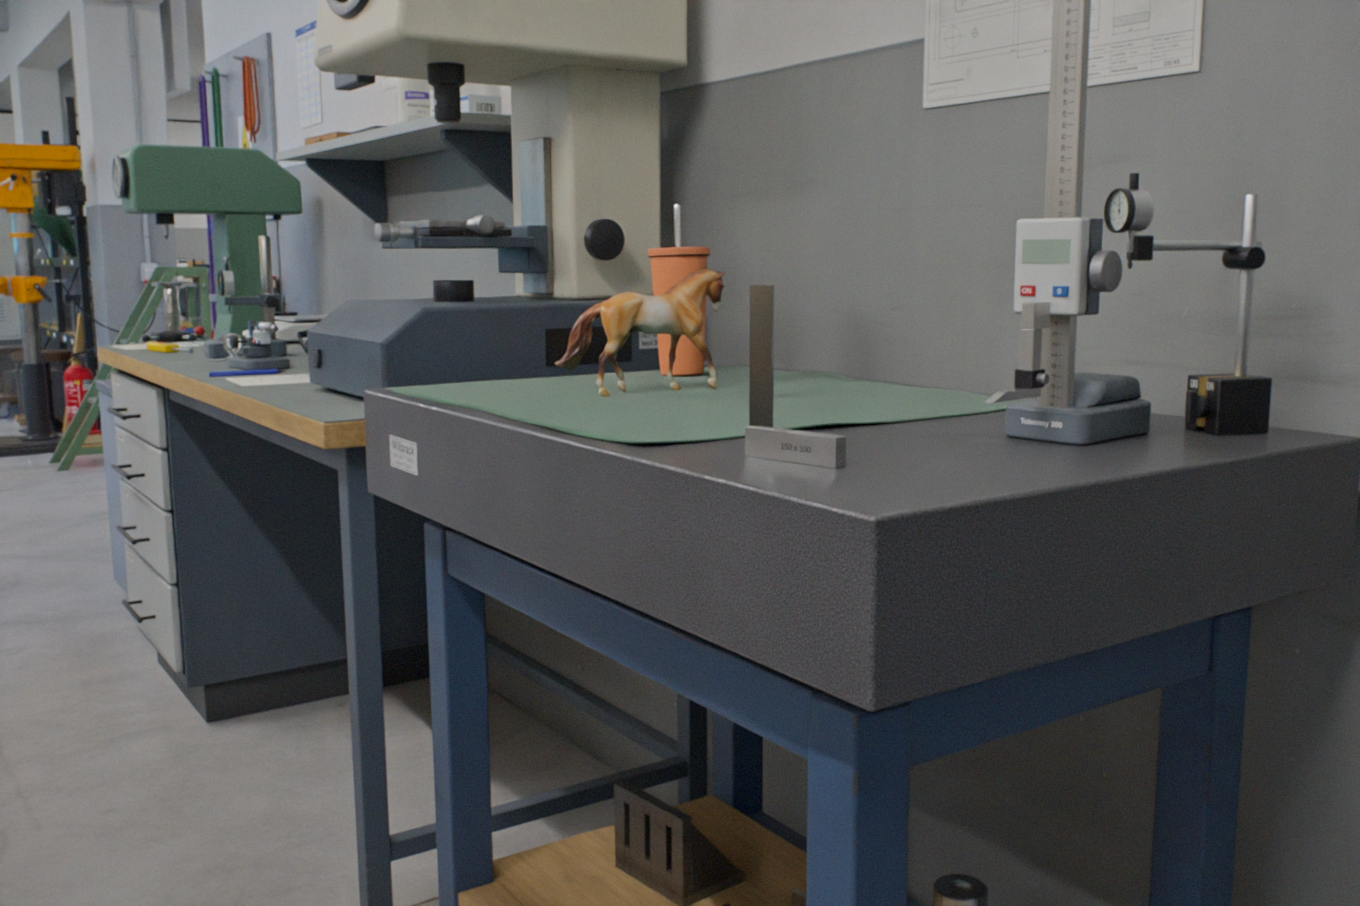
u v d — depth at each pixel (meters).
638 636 1.227
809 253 1.934
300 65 3.860
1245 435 1.205
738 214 2.076
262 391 2.103
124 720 2.920
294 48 3.904
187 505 2.790
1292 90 1.277
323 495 2.962
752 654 0.975
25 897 2.116
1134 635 1.024
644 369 2.084
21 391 8.184
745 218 2.061
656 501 1.072
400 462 1.567
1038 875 1.663
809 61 1.892
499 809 2.011
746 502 0.963
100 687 3.144
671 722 2.404
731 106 2.064
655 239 2.145
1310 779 1.331
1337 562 1.191
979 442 1.170
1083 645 0.988
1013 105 1.577
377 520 3.046
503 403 1.483
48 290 9.603
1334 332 1.265
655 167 2.127
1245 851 1.403
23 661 3.349
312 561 2.968
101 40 6.906
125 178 3.517
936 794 1.811
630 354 2.064
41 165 6.750
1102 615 0.996
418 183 3.186
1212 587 1.078
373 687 1.842
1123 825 1.540
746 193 2.053
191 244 13.098
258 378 2.308
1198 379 1.224
